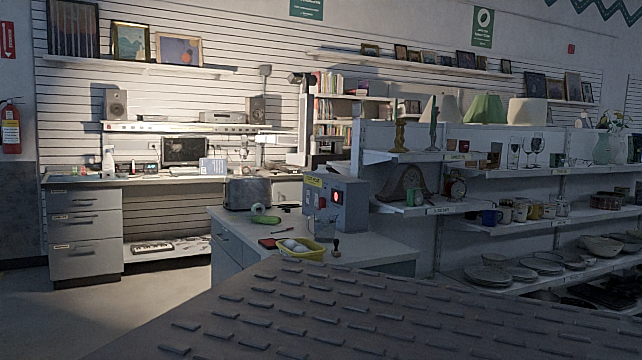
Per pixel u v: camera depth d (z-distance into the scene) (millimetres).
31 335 2687
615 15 7659
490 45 6243
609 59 7752
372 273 875
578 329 673
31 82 3662
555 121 7202
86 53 3726
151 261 4111
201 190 4416
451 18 5824
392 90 5429
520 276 2572
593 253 3107
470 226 2449
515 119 3202
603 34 7527
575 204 3186
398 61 5298
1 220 3688
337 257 1696
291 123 4865
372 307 726
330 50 4980
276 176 4062
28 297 3227
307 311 702
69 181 3273
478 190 2791
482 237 2872
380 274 884
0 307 3049
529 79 6689
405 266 1806
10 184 3684
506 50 6427
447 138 2570
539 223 2523
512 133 2877
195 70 4146
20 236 3770
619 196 3183
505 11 6272
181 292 3419
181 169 3885
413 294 785
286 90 4781
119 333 2750
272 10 4600
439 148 2576
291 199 4209
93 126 3914
